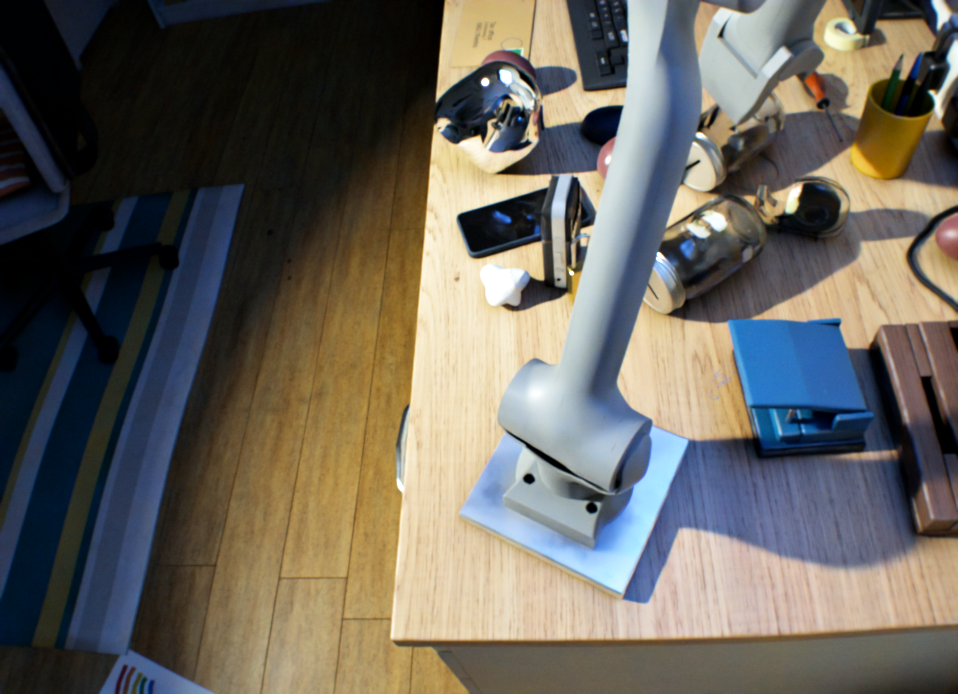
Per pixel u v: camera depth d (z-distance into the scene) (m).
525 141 0.846
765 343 0.645
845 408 0.617
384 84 2.292
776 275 0.777
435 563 0.650
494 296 0.782
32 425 1.716
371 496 1.503
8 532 1.558
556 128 0.956
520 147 0.852
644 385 0.723
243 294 1.868
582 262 0.752
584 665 0.789
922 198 0.811
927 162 0.841
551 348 0.763
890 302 0.739
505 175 0.919
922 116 0.752
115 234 2.058
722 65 0.694
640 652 0.727
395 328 1.741
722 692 0.942
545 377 0.557
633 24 0.395
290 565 1.443
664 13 0.377
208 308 1.848
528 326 0.782
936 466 0.595
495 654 0.751
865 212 0.810
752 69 0.667
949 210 0.789
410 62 2.343
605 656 0.746
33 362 1.829
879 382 0.684
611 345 0.503
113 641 1.390
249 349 1.764
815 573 0.601
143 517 1.537
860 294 0.749
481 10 1.133
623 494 0.633
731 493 0.650
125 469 1.611
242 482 1.562
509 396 0.568
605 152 0.845
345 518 1.484
